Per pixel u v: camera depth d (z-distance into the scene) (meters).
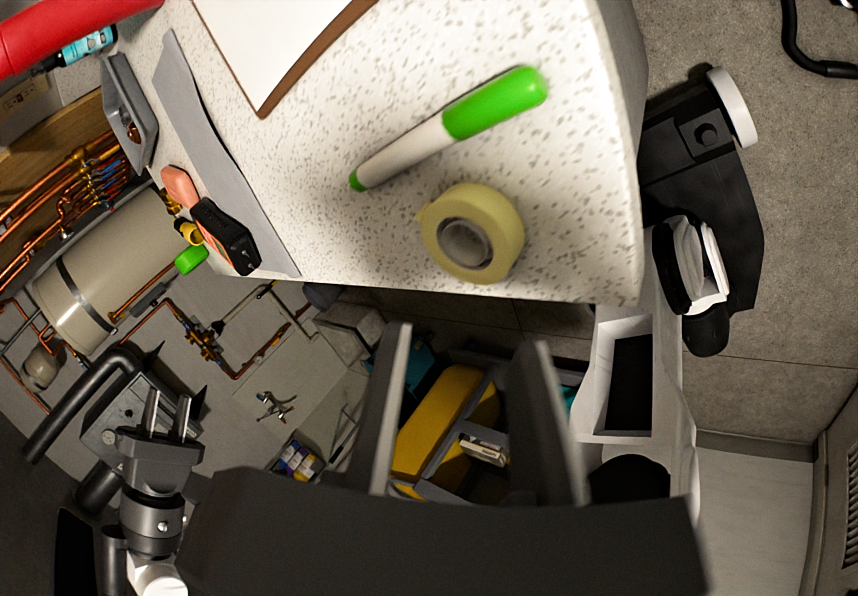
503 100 0.115
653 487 0.305
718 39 0.487
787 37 0.348
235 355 2.218
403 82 0.150
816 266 0.611
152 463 0.290
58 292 0.980
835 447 0.673
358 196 0.231
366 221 0.245
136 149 0.475
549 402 0.086
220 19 0.170
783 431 0.982
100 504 1.207
